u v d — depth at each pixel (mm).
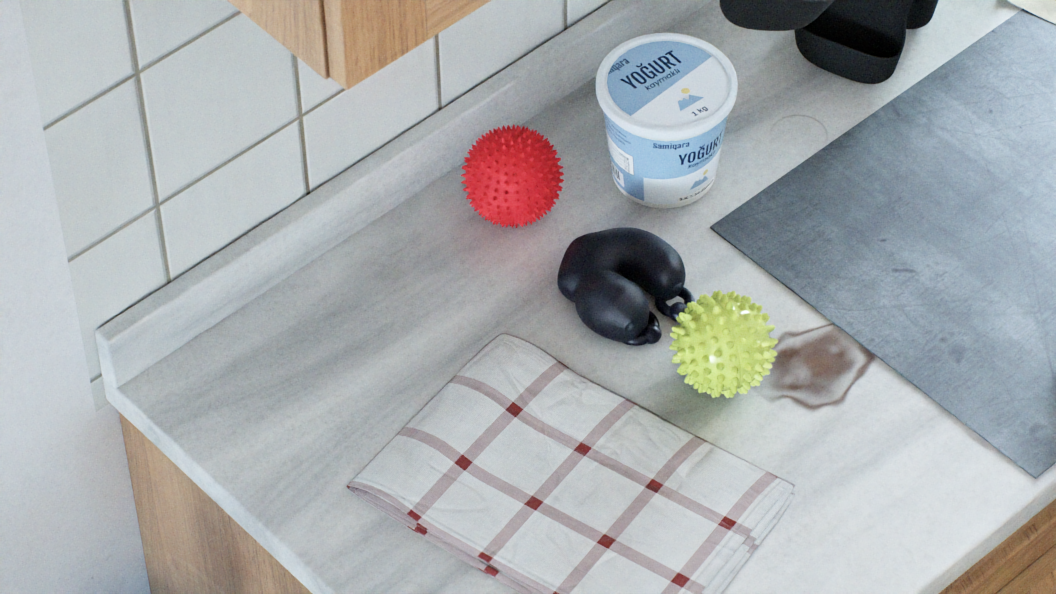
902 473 2470
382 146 2641
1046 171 2688
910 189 2675
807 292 2596
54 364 2493
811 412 2513
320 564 2415
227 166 2503
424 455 2464
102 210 2422
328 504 2454
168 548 2678
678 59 2631
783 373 2541
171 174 2457
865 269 2613
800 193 2673
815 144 2717
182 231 2511
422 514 2434
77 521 2644
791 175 2688
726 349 2466
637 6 2756
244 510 2452
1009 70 2773
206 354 2560
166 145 2431
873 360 2550
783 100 2754
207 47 2397
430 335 2572
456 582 2402
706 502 2443
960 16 2824
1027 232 2640
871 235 2639
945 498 2453
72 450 2579
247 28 2418
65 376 2513
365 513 2448
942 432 2498
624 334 2541
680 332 2487
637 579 2393
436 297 2600
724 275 2614
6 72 2251
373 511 2449
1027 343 2557
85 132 2353
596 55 2755
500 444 2482
